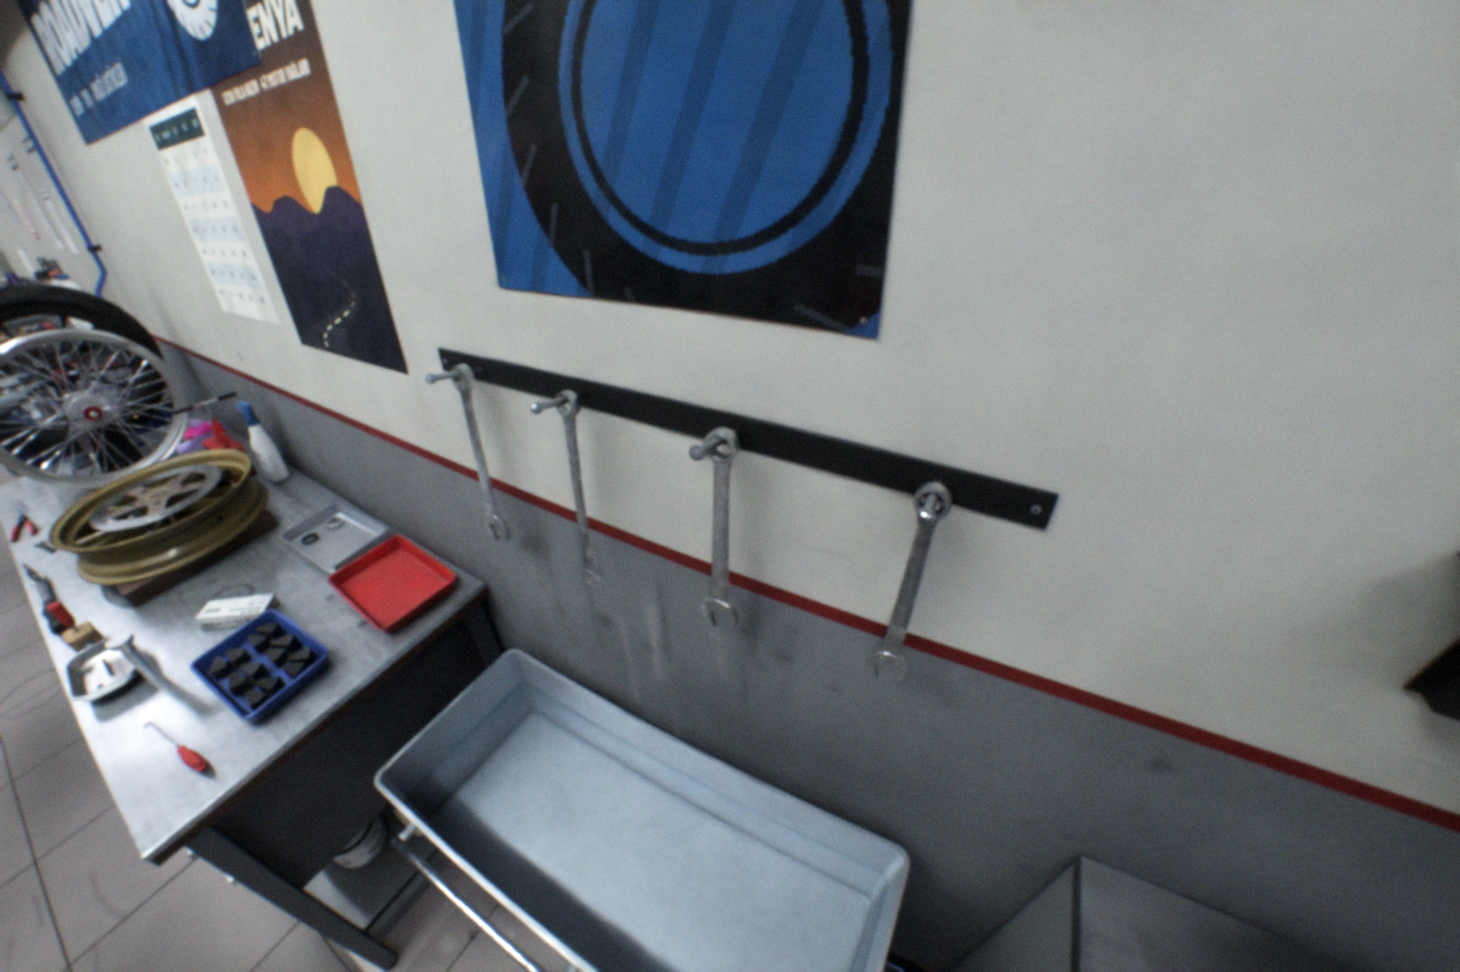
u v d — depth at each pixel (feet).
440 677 3.905
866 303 1.485
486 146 1.871
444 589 3.541
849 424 1.709
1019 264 1.242
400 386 3.067
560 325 2.137
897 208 1.326
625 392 2.109
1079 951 1.786
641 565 2.633
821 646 2.272
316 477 4.864
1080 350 1.259
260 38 2.245
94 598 3.410
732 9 1.258
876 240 1.385
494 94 1.741
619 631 3.072
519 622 3.781
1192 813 1.707
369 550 3.946
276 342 3.860
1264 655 1.337
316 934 3.844
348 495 4.555
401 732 3.649
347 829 3.350
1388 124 0.789
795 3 1.184
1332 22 0.768
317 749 3.048
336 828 3.267
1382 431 0.989
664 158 1.563
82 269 7.123
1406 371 0.925
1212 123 0.922
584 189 1.757
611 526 2.603
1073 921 1.922
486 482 2.707
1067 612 1.611
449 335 2.561
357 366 3.261
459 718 3.452
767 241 1.540
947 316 1.397
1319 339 0.984
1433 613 1.074
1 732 5.165
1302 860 1.557
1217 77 0.885
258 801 2.746
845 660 2.241
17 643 6.315
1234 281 1.023
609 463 2.385
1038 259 1.214
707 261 1.668
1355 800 1.371
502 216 2.000
